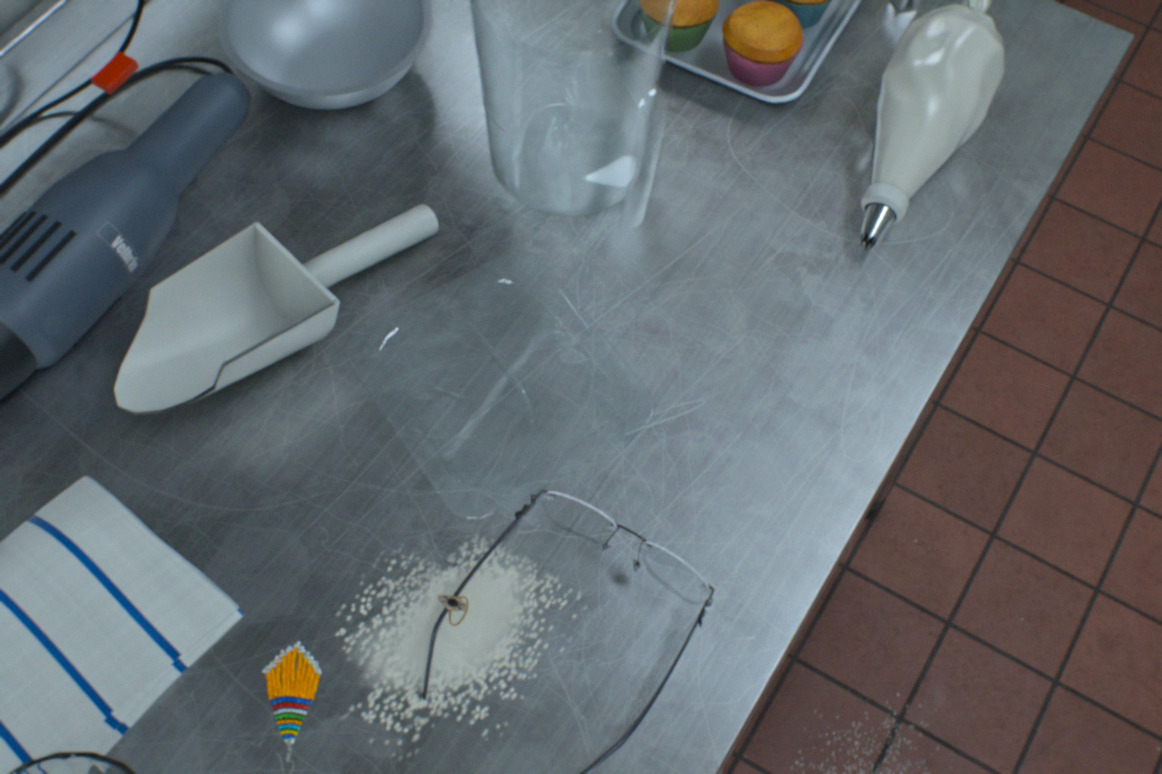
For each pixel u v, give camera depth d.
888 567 1.908
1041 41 1.178
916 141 1.053
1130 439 2.032
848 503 0.943
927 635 1.860
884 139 1.065
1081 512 1.966
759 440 0.965
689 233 1.055
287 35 1.129
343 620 0.883
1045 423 2.039
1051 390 2.070
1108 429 2.039
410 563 0.905
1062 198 2.262
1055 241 2.215
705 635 0.889
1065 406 2.056
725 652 0.884
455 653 0.875
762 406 0.979
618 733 0.854
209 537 0.908
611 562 0.912
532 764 0.842
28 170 1.057
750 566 0.916
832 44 1.138
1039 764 1.776
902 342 1.013
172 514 0.916
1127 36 1.186
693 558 0.917
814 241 1.057
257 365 0.925
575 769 0.841
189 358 0.951
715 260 1.043
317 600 0.889
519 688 0.866
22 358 0.916
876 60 1.158
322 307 0.931
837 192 1.083
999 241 1.065
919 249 1.058
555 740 0.850
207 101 1.020
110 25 1.127
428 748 0.844
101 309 0.958
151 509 0.917
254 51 1.103
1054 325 2.131
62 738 0.830
